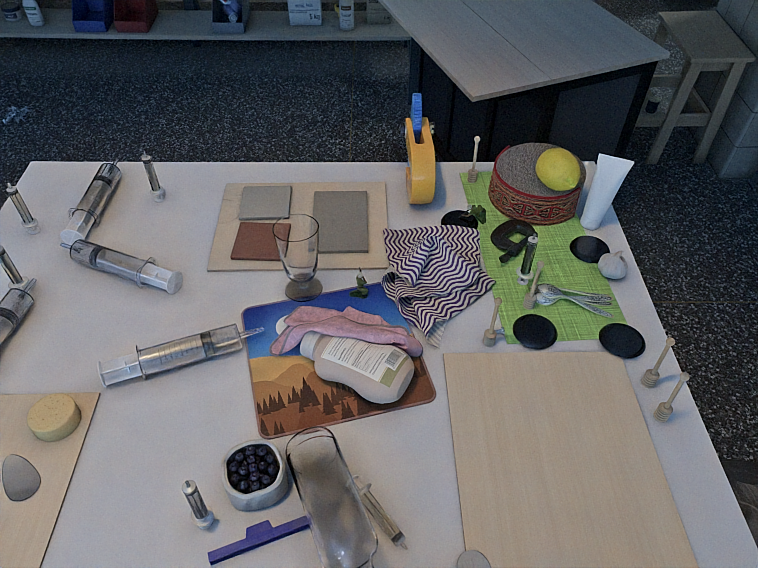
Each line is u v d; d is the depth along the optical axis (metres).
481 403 0.963
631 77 1.885
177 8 3.756
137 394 0.980
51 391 0.984
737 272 2.248
